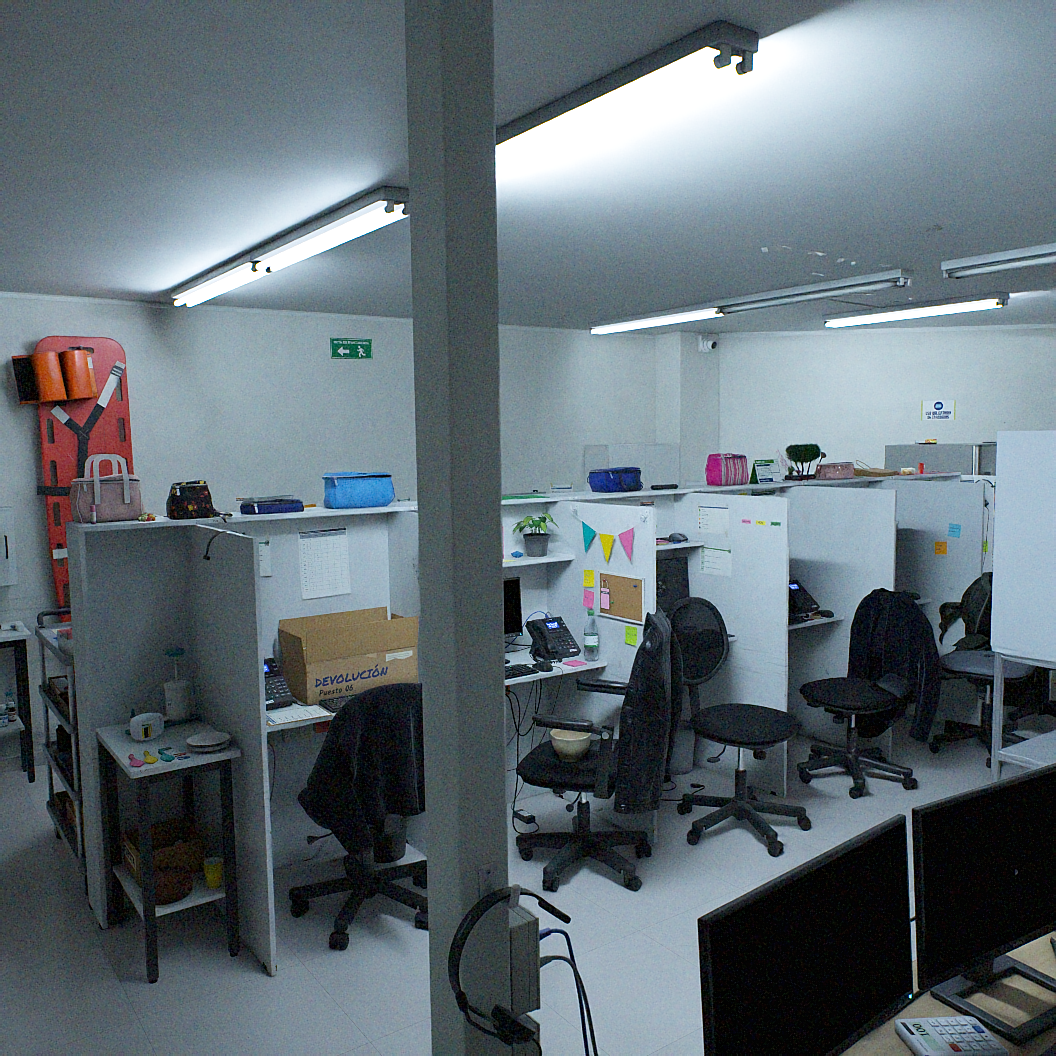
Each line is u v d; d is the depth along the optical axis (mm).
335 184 2938
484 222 1025
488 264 1032
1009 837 1643
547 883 3622
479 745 1068
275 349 5755
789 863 3850
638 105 2111
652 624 3567
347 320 6010
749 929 1243
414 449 6348
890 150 2670
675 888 3653
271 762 3822
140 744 3225
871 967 1435
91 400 5107
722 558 4748
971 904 1592
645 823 4083
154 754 3120
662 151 2647
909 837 4078
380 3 1719
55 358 4877
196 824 3664
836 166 2823
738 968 1228
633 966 3122
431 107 1005
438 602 1065
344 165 2735
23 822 4384
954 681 5577
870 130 2489
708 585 4841
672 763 4862
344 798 3078
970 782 4702
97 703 3426
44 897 3658
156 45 1887
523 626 4425
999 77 2127
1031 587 4292
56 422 5015
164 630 3544
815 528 5296
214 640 3359
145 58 1950
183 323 5435
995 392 7307
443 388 1024
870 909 1434
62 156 2608
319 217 3368
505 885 1103
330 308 5734
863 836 1428
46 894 3682
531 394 6866
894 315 6001
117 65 1984
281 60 1971
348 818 3082
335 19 1782
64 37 1843
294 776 3883
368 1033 2792
